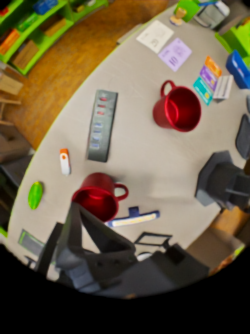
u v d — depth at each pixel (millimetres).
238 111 314
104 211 192
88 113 237
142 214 251
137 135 253
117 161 246
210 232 1249
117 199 169
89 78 237
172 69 267
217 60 299
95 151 212
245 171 1425
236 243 874
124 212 249
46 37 968
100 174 225
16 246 174
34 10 557
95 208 201
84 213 81
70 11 811
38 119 1073
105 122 215
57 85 1105
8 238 170
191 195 279
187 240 287
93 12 1131
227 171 227
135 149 252
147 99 256
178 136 269
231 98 306
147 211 258
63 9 802
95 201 226
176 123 261
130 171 251
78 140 234
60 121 228
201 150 281
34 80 1055
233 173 207
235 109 310
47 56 1073
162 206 264
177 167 269
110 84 244
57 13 907
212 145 288
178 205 272
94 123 212
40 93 1073
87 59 1153
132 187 252
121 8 1207
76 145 233
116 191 246
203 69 284
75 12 1013
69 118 231
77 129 234
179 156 269
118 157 247
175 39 270
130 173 251
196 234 293
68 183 229
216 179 241
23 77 1025
